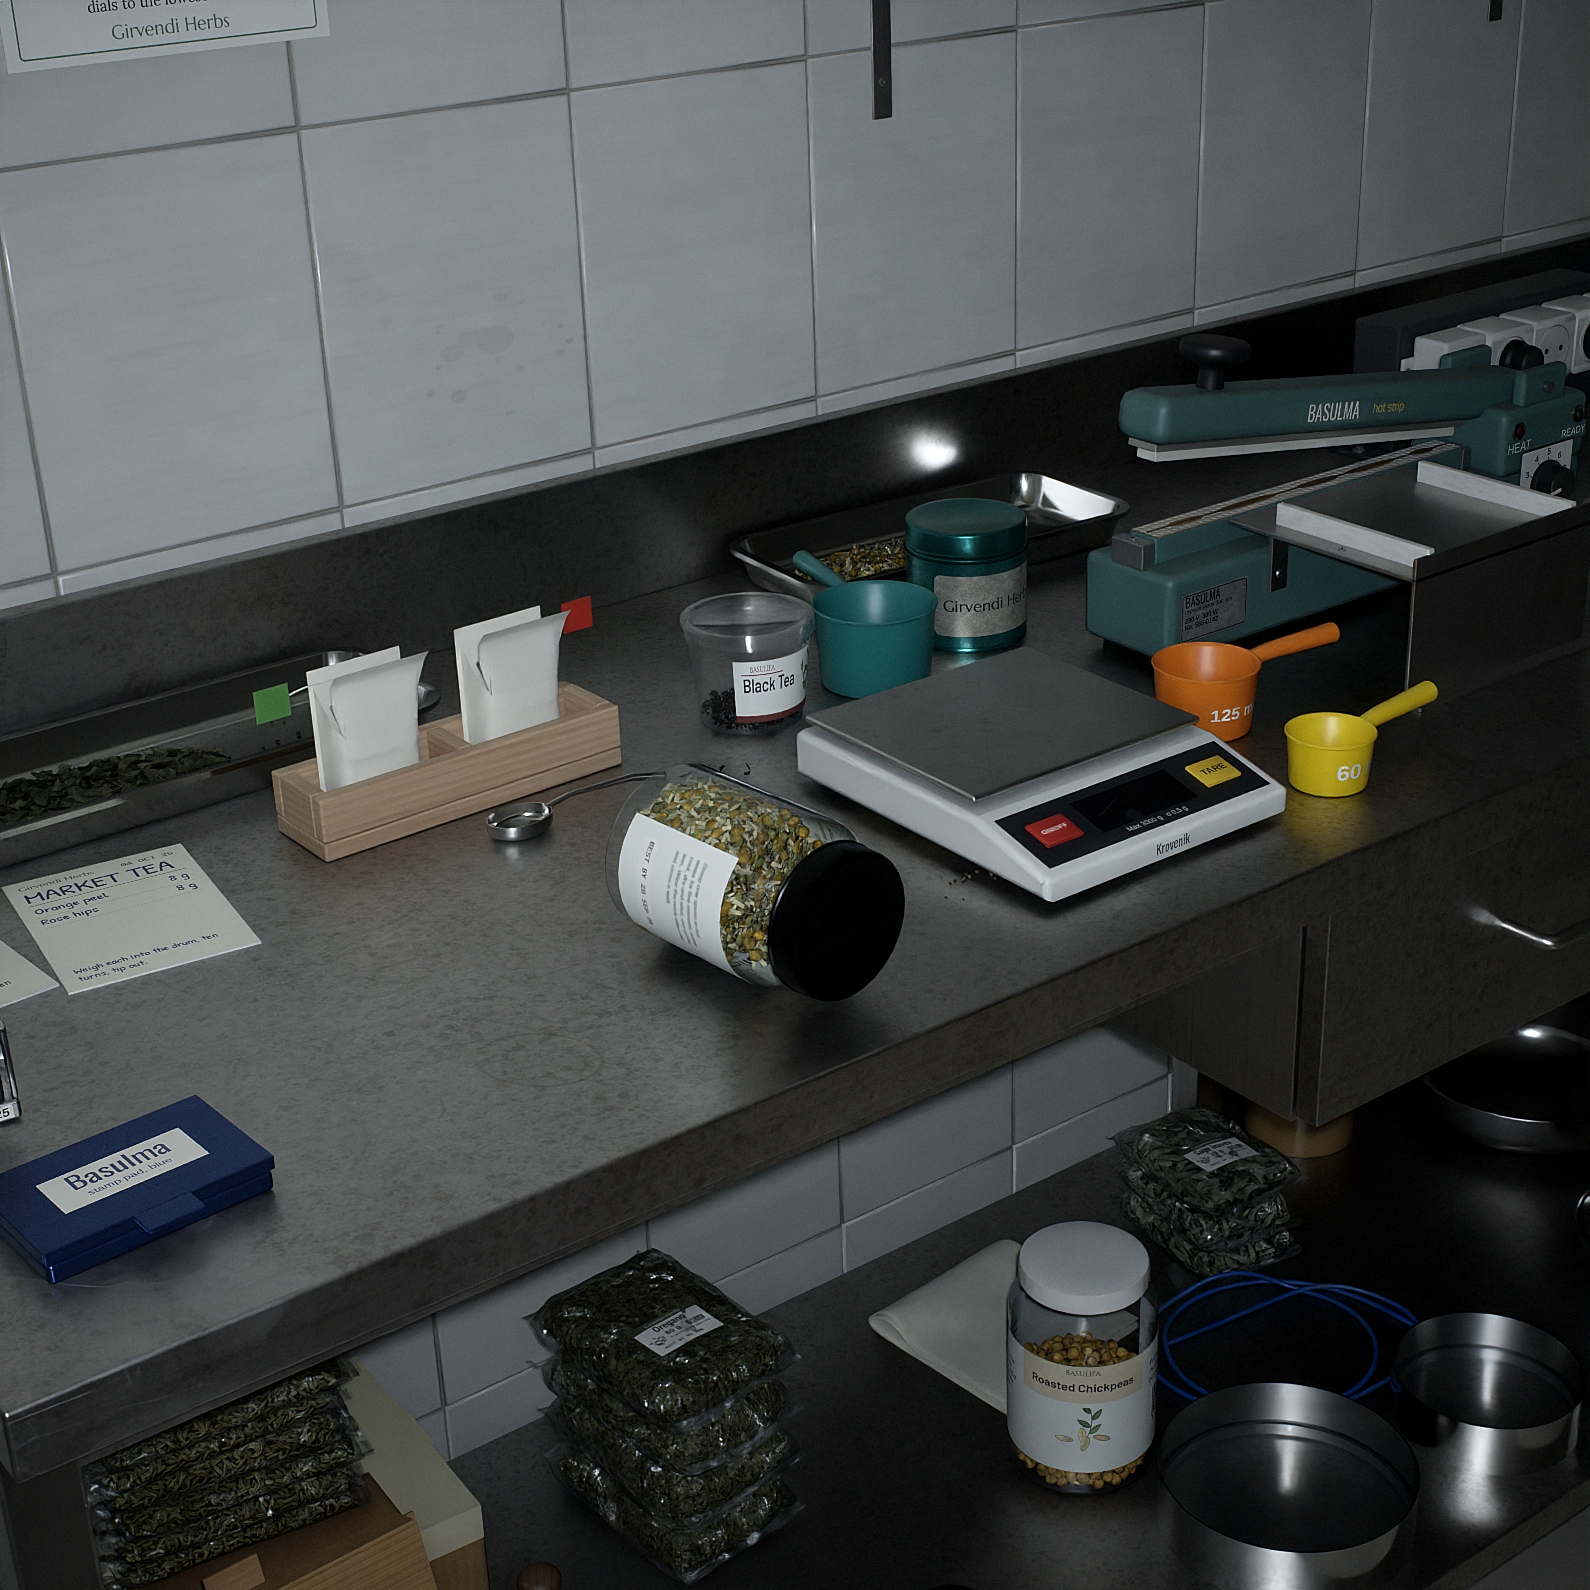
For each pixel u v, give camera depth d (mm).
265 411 1621
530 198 1689
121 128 1505
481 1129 1162
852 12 1801
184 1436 1583
